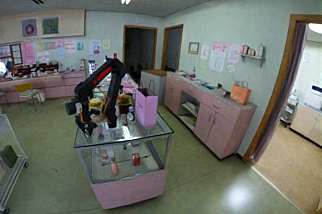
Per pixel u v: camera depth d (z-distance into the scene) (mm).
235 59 1751
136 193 1010
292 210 914
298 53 1059
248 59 1551
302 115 2328
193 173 1556
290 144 2104
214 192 1291
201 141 2176
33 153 1404
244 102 1455
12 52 2337
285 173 1440
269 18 1139
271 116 1507
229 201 1169
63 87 3179
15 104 2570
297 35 997
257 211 1006
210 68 2273
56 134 1889
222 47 1939
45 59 2906
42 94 2829
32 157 1338
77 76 3240
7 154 924
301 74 2499
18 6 1583
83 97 558
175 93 2737
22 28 2144
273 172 1492
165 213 1062
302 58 2386
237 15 1543
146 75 3395
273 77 1264
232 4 1563
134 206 1101
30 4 1673
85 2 2246
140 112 860
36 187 997
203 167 1653
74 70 3255
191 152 1922
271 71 1276
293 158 1716
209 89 1939
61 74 2914
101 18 3118
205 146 2066
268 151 1938
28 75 2558
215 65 2149
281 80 1174
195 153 1905
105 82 1576
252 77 1539
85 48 3305
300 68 2499
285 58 1081
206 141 1960
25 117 2140
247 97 1441
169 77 2914
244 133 1696
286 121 2752
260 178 1423
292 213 882
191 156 1843
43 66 2900
